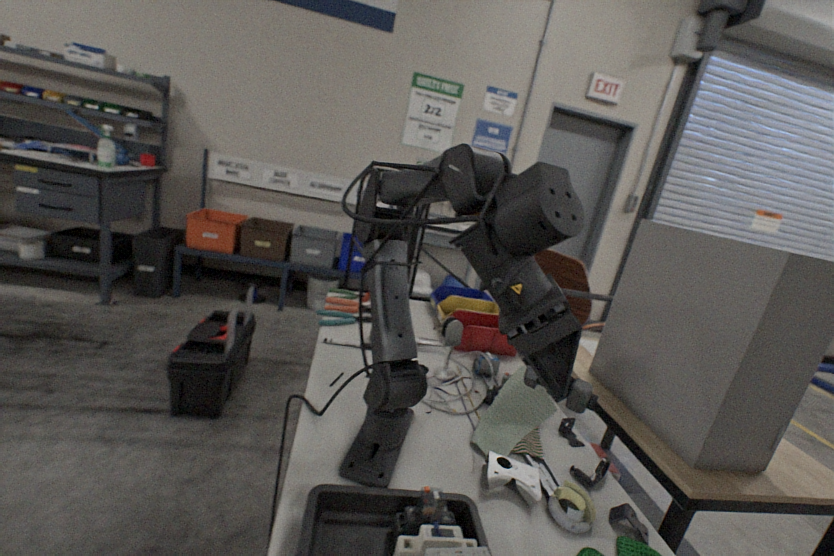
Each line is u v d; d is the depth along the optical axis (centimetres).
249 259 289.8
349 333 97.4
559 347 40.3
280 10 292.8
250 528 132.9
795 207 403.4
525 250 36.2
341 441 60.6
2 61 276.6
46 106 287.8
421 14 307.6
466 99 330.5
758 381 81.1
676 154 367.5
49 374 184.9
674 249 99.2
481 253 39.5
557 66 334.1
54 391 175.1
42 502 127.2
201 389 174.7
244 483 149.4
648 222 109.2
